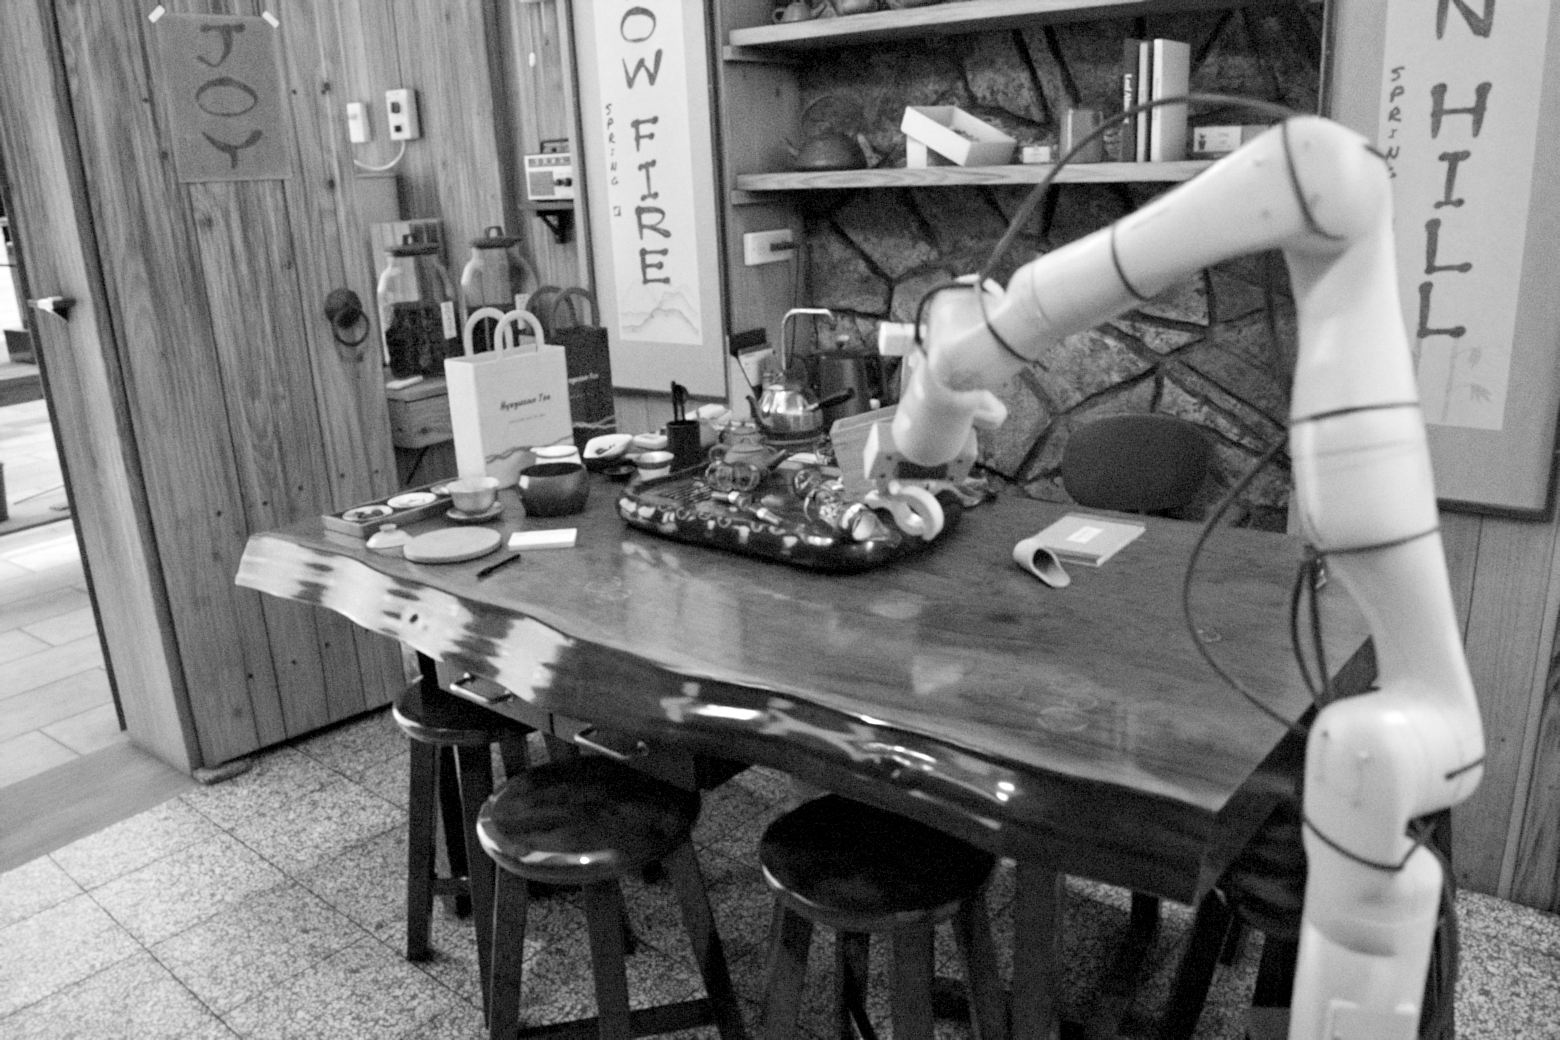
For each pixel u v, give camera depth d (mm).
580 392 2513
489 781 1912
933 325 1064
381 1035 1952
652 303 3003
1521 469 1949
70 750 2998
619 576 1804
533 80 3250
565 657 1568
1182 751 1209
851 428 1887
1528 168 1830
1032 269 995
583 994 2036
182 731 2791
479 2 3221
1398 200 1954
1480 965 1985
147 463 2599
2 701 3307
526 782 1680
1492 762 2107
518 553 1907
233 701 2830
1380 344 850
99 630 2985
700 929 1694
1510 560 2004
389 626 1823
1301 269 902
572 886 2098
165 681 2767
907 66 2746
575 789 1660
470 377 2249
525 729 1885
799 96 2946
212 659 2776
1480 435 1973
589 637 1575
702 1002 1756
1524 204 1846
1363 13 1909
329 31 2706
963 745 1250
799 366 3110
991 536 1911
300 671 2942
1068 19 2414
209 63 2532
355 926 2245
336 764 2878
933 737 1272
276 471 2809
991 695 1356
